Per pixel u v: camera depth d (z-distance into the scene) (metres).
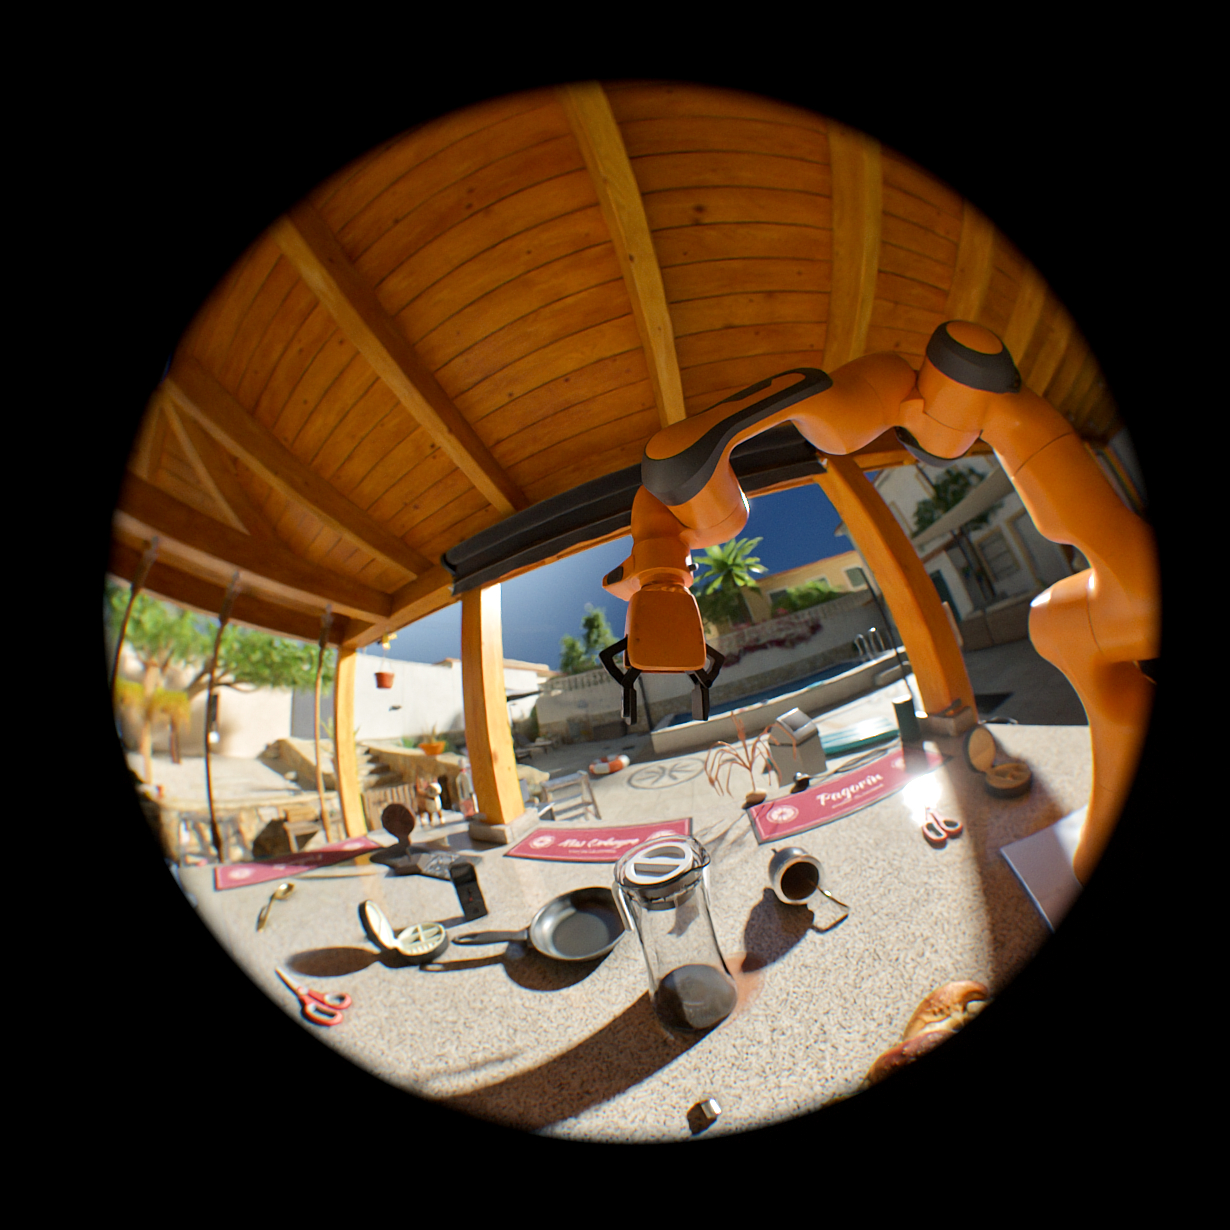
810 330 0.577
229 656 1.143
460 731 7.827
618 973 0.186
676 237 0.336
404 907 0.267
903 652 4.255
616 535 1.384
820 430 0.221
